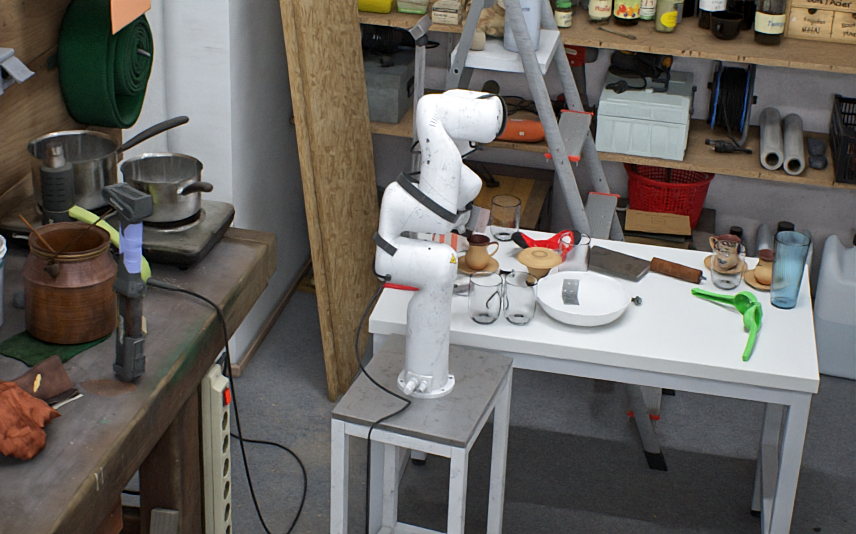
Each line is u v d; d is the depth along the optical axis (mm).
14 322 2839
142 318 2844
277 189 4711
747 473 4104
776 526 3299
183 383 2766
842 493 4031
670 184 4664
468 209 3350
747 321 3288
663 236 4506
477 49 3858
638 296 3413
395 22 4542
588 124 4085
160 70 4104
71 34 3364
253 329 4626
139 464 2581
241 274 3072
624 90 4568
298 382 4467
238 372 4470
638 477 4065
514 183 4945
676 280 3543
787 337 3296
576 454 4159
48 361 2592
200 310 2916
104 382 2645
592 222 4068
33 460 2408
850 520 3916
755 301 3336
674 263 3549
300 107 4032
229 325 3010
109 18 3362
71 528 2311
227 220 3189
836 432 4321
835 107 4645
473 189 3284
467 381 3098
